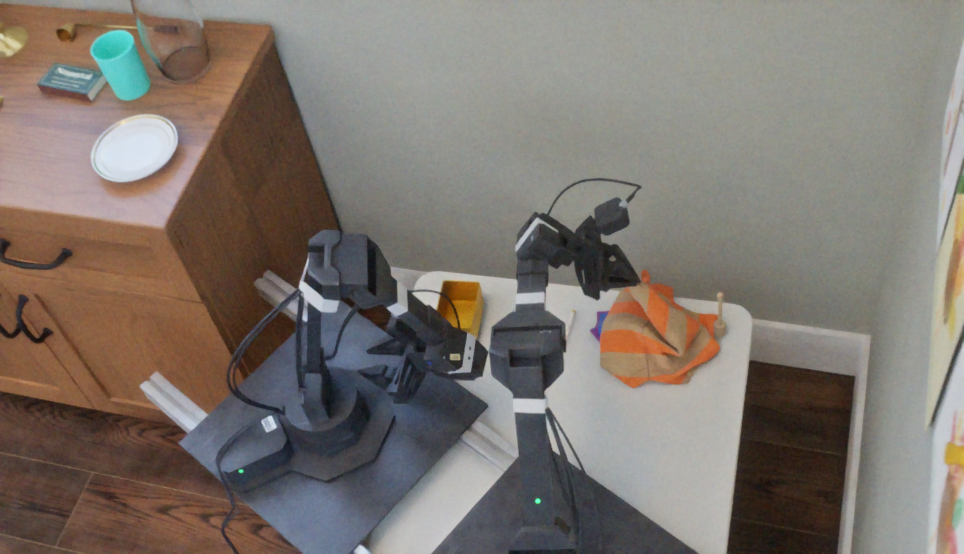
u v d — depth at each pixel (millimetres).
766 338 2484
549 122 2167
